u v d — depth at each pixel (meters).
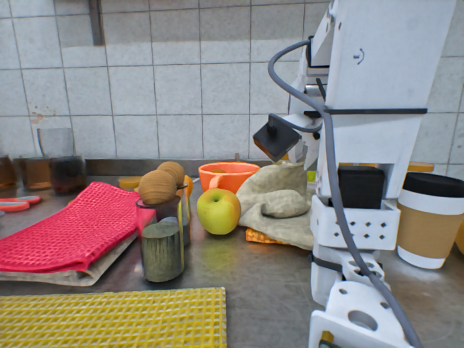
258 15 0.652
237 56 0.680
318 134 0.327
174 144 0.752
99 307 0.212
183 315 0.200
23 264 0.243
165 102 0.727
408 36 0.123
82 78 0.736
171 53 0.695
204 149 0.746
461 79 0.638
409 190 0.265
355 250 0.129
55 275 0.246
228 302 0.223
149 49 0.699
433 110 0.661
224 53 0.681
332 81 0.146
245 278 0.257
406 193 0.270
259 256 0.300
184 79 0.707
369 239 0.161
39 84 0.753
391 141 0.145
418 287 0.242
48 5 0.700
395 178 0.154
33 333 0.185
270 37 0.661
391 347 0.095
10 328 0.189
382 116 0.140
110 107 0.747
